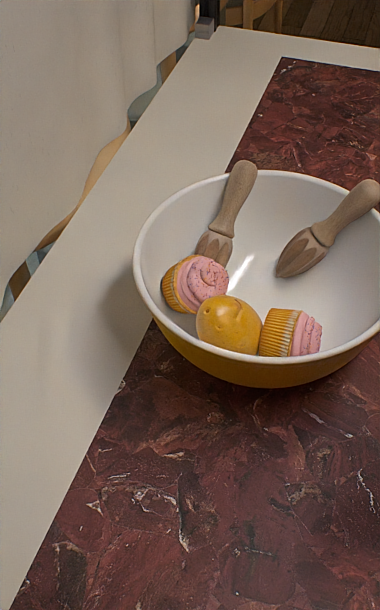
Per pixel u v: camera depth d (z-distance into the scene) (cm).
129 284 81.5
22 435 68.0
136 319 77.8
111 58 93.0
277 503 62.6
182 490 63.6
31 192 81.7
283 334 66.2
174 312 73.1
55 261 84.3
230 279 78.8
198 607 56.6
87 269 83.3
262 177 76.1
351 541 60.1
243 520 61.6
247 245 79.6
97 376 72.6
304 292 77.4
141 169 96.3
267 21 293.5
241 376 62.3
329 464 65.1
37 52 73.7
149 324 77.3
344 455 65.7
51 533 61.1
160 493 63.5
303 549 59.7
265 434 67.4
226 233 73.7
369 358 73.4
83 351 74.9
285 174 75.6
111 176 95.3
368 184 68.7
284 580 58.0
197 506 62.5
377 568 58.5
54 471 65.3
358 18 294.0
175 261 75.6
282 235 79.1
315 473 64.5
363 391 70.6
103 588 57.8
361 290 72.8
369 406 69.4
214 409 69.5
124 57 100.2
